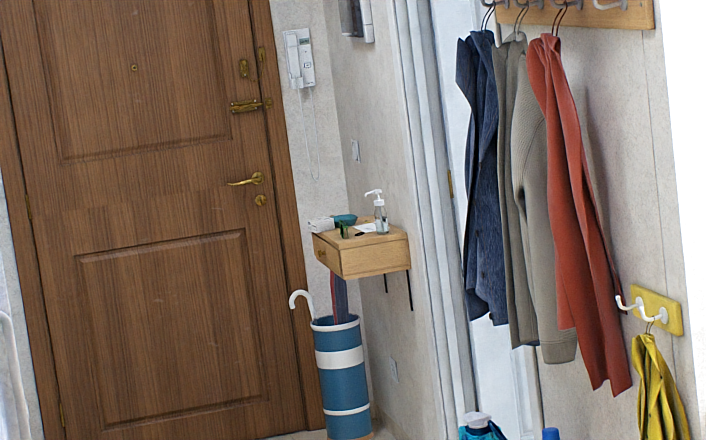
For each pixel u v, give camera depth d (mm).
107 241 5956
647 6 3102
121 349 6024
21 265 5881
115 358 6023
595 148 3528
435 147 5071
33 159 5854
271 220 6088
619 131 3378
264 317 6133
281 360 6171
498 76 3673
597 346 3569
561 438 4087
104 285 5977
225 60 5966
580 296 3518
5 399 1950
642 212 3327
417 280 5283
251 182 5987
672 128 3118
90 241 5941
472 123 3918
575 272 3505
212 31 5950
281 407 6196
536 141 3629
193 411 6127
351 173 6008
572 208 3484
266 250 6099
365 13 5299
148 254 5999
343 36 5769
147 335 6040
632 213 3381
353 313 6212
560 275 3515
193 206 6012
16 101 5812
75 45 5836
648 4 3102
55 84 5838
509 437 5217
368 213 5836
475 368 5179
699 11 3099
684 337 3222
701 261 3170
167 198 5986
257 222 6077
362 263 5281
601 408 3762
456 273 5144
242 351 6133
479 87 3887
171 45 5915
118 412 6054
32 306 5910
